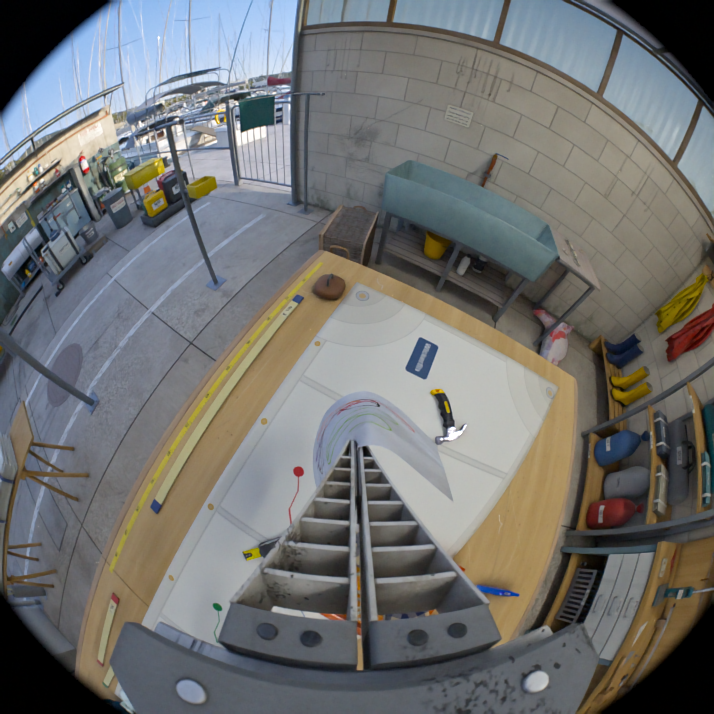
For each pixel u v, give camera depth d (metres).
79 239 2.150
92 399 1.147
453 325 0.821
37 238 1.322
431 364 0.732
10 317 1.185
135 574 0.295
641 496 0.844
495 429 0.648
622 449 1.036
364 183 2.109
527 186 1.421
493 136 1.246
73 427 1.009
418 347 0.757
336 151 1.915
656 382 1.133
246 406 0.604
